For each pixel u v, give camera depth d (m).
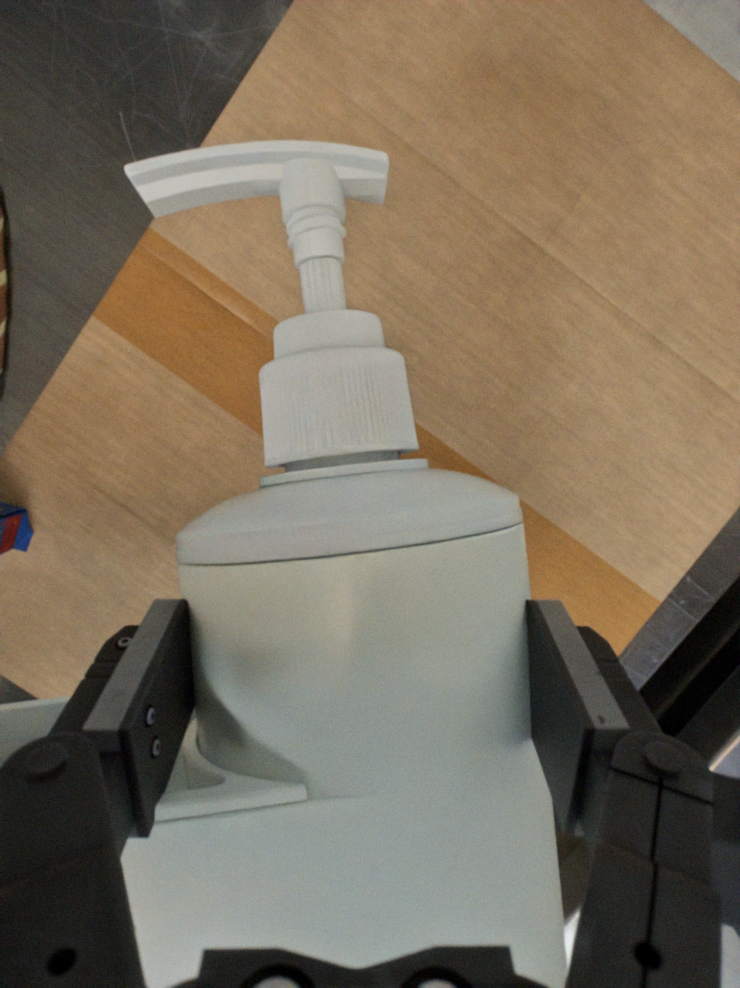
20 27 0.271
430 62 0.270
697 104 0.273
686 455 0.295
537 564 0.302
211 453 0.293
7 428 0.295
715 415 0.292
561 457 0.295
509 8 0.268
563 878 0.356
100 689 0.102
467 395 0.290
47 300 0.287
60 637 0.305
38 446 0.292
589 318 0.286
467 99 0.272
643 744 0.086
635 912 0.060
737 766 0.322
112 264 0.285
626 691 0.103
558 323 0.286
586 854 0.353
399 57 0.270
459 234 0.280
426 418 0.292
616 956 0.056
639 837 0.073
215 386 0.289
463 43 0.269
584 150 0.276
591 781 0.091
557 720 0.102
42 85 0.275
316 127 0.274
